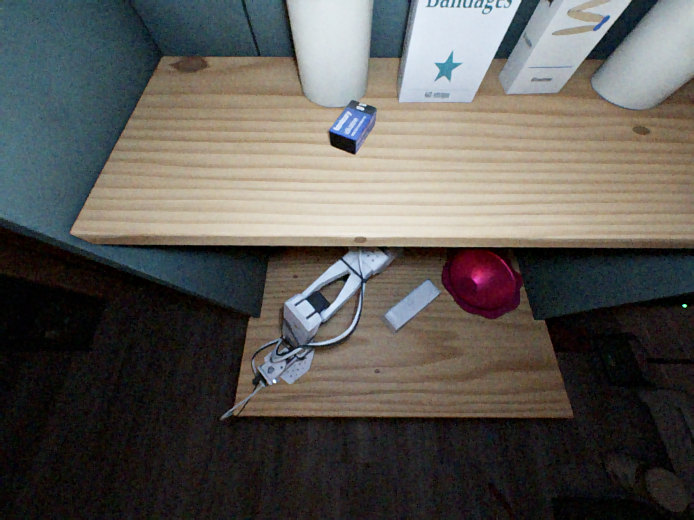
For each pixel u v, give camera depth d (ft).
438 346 1.694
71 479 3.700
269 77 0.778
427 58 0.620
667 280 1.024
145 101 0.730
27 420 3.998
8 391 4.163
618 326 4.626
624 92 0.695
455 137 0.675
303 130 0.684
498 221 0.568
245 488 3.666
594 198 0.594
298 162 0.637
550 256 1.622
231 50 0.812
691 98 0.744
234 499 3.615
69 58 0.556
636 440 3.917
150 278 0.821
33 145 0.493
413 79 0.668
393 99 0.737
